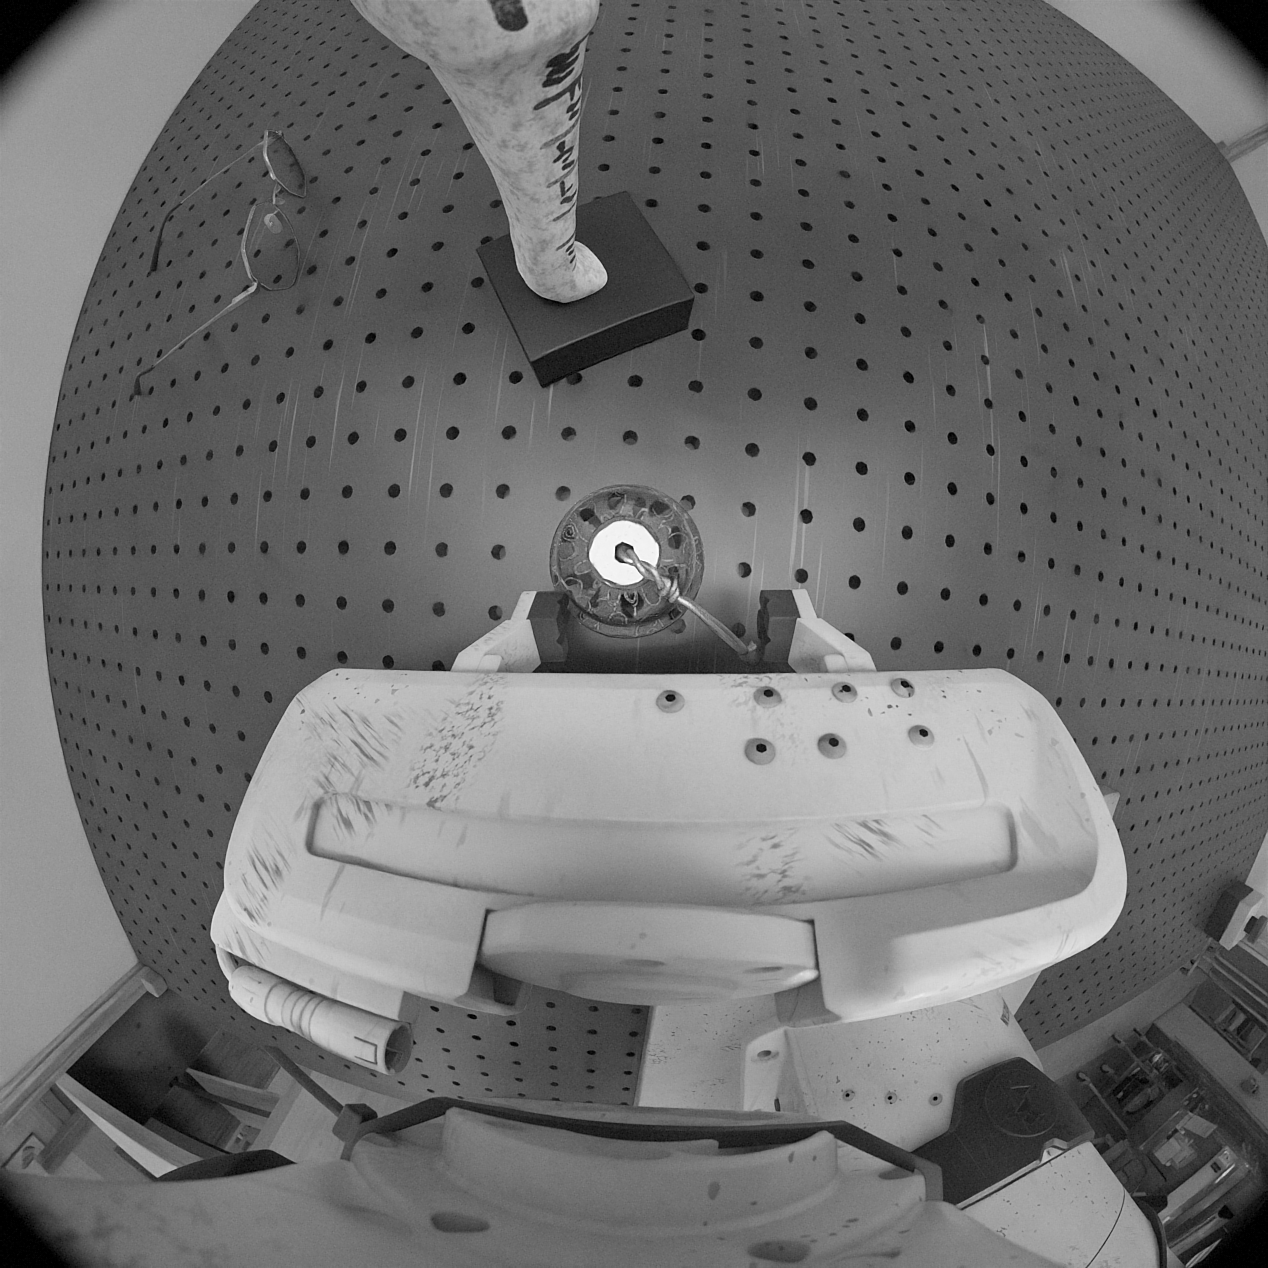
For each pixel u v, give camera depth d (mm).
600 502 118
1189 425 174
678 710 97
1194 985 1511
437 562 186
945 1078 121
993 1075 110
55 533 174
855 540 187
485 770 89
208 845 207
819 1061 165
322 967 67
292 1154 371
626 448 181
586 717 98
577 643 191
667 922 54
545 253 114
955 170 154
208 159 137
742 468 182
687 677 106
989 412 178
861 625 192
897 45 132
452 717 99
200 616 187
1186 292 155
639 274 146
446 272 166
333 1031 56
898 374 176
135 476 173
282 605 187
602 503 118
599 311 148
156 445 172
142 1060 597
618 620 126
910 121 148
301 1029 56
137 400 166
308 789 84
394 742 94
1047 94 128
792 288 170
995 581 190
